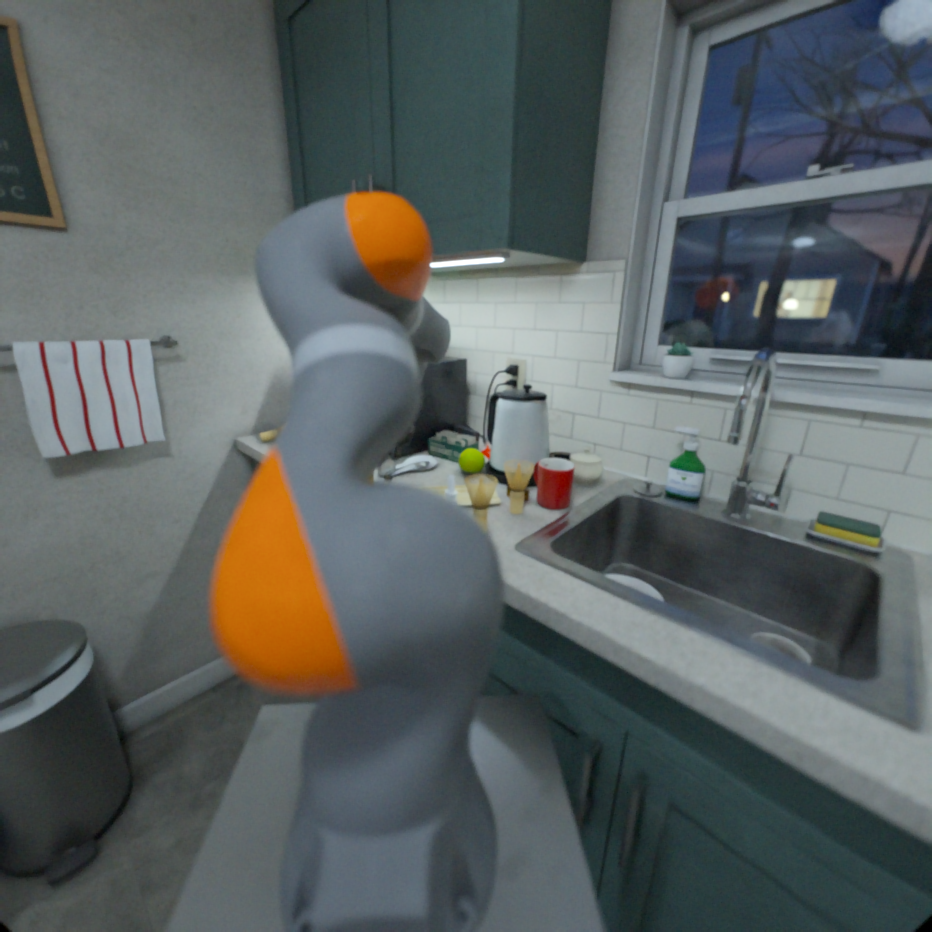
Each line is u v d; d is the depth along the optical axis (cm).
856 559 76.5
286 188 137.3
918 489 77.9
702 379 100.7
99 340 112.8
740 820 54.9
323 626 29.6
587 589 67.6
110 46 102.7
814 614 82.0
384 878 34.6
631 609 63.1
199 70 115.4
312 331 43.3
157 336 121.6
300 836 42.1
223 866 47.4
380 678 32.5
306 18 116.5
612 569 104.5
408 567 31.3
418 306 71.7
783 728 45.3
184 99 114.5
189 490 136.8
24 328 102.7
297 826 43.3
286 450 36.3
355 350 41.4
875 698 48.8
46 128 98.3
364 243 50.1
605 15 94.1
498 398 114.8
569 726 72.0
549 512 93.5
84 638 107.2
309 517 32.3
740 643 56.4
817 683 50.4
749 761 53.2
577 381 119.7
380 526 32.4
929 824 38.5
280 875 46.2
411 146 101.0
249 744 60.5
